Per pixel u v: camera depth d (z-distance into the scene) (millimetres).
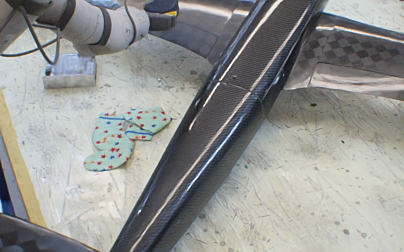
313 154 1422
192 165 1204
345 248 1220
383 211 1292
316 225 1265
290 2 1527
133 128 1480
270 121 1508
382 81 1429
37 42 852
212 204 1309
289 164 1398
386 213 1288
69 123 1503
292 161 1405
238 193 1333
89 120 1511
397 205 1304
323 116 1523
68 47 1748
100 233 1250
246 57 1401
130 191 1337
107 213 1290
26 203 1307
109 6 1669
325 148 1437
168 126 1495
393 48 1484
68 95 1584
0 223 992
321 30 1541
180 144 1241
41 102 1563
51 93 1591
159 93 1590
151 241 1102
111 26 1099
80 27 1023
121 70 1664
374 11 1900
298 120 1511
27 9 833
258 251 1217
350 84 1437
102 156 1412
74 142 1452
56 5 975
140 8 1294
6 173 2587
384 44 1495
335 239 1238
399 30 1820
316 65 1478
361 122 1506
